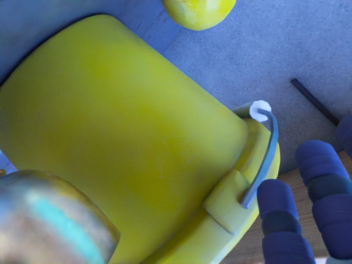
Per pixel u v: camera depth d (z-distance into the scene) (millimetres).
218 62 500
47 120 153
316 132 478
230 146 162
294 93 461
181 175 147
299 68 437
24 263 73
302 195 453
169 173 147
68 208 85
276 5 407
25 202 80
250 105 216
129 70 163
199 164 150
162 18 328
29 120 156
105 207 151
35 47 157
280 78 460
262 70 468
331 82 425
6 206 78
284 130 506
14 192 81
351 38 387
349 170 419
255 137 170
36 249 74
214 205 132
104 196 150
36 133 156
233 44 469
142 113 154
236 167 153
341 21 382
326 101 443
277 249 98
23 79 154
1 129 167
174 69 188
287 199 111
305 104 462
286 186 116
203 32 484
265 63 459
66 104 151
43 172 95
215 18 204
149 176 146
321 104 439
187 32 499
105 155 149
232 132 170
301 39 414
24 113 156
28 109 155
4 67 149
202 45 498
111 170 148
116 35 175
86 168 151
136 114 153
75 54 157
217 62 501
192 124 160
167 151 149
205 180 148
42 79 153
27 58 155
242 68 483
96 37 166
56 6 142
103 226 91
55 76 153
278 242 99
